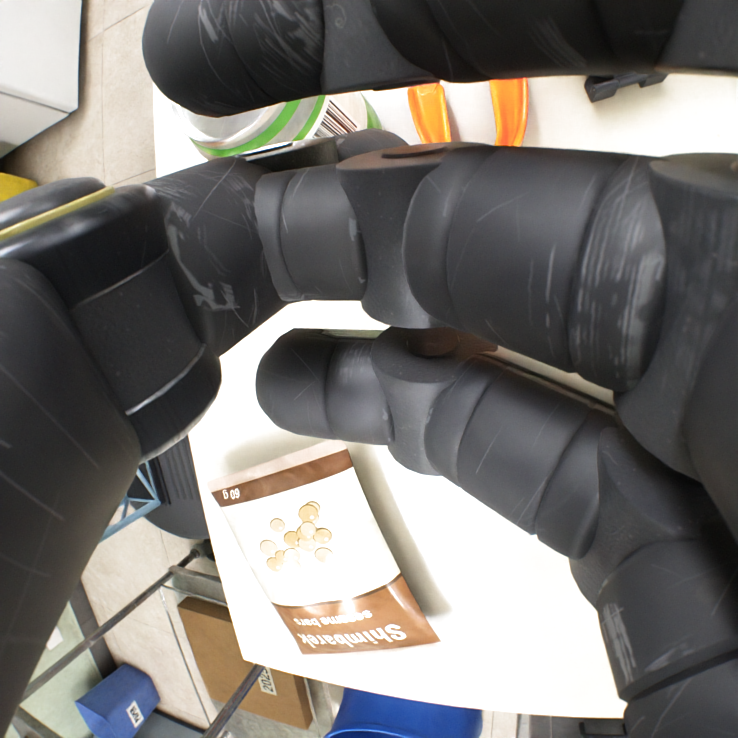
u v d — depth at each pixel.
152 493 0.915
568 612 0.243
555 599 0.244
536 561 0.244
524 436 0.051
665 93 0.178
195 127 0.142
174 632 1.053
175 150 0.275
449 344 0.067
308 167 0.058
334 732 0.666
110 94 1.173
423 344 0.068
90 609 1.724
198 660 1.059
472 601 0.263
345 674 0.312
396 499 0.267
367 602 0.246
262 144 0.142
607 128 0.192
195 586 1.057
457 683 0.279
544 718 0.559
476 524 0.253
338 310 0.257
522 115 0.184
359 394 0.069
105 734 1.498
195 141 0.147
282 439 0.286
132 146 1.173
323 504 0.247
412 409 0.064
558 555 0.239
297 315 0.266
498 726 1.127
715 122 0.172
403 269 0.051
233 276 0.052
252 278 0.055
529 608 0.251
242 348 0.283
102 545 1.576
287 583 0.259
